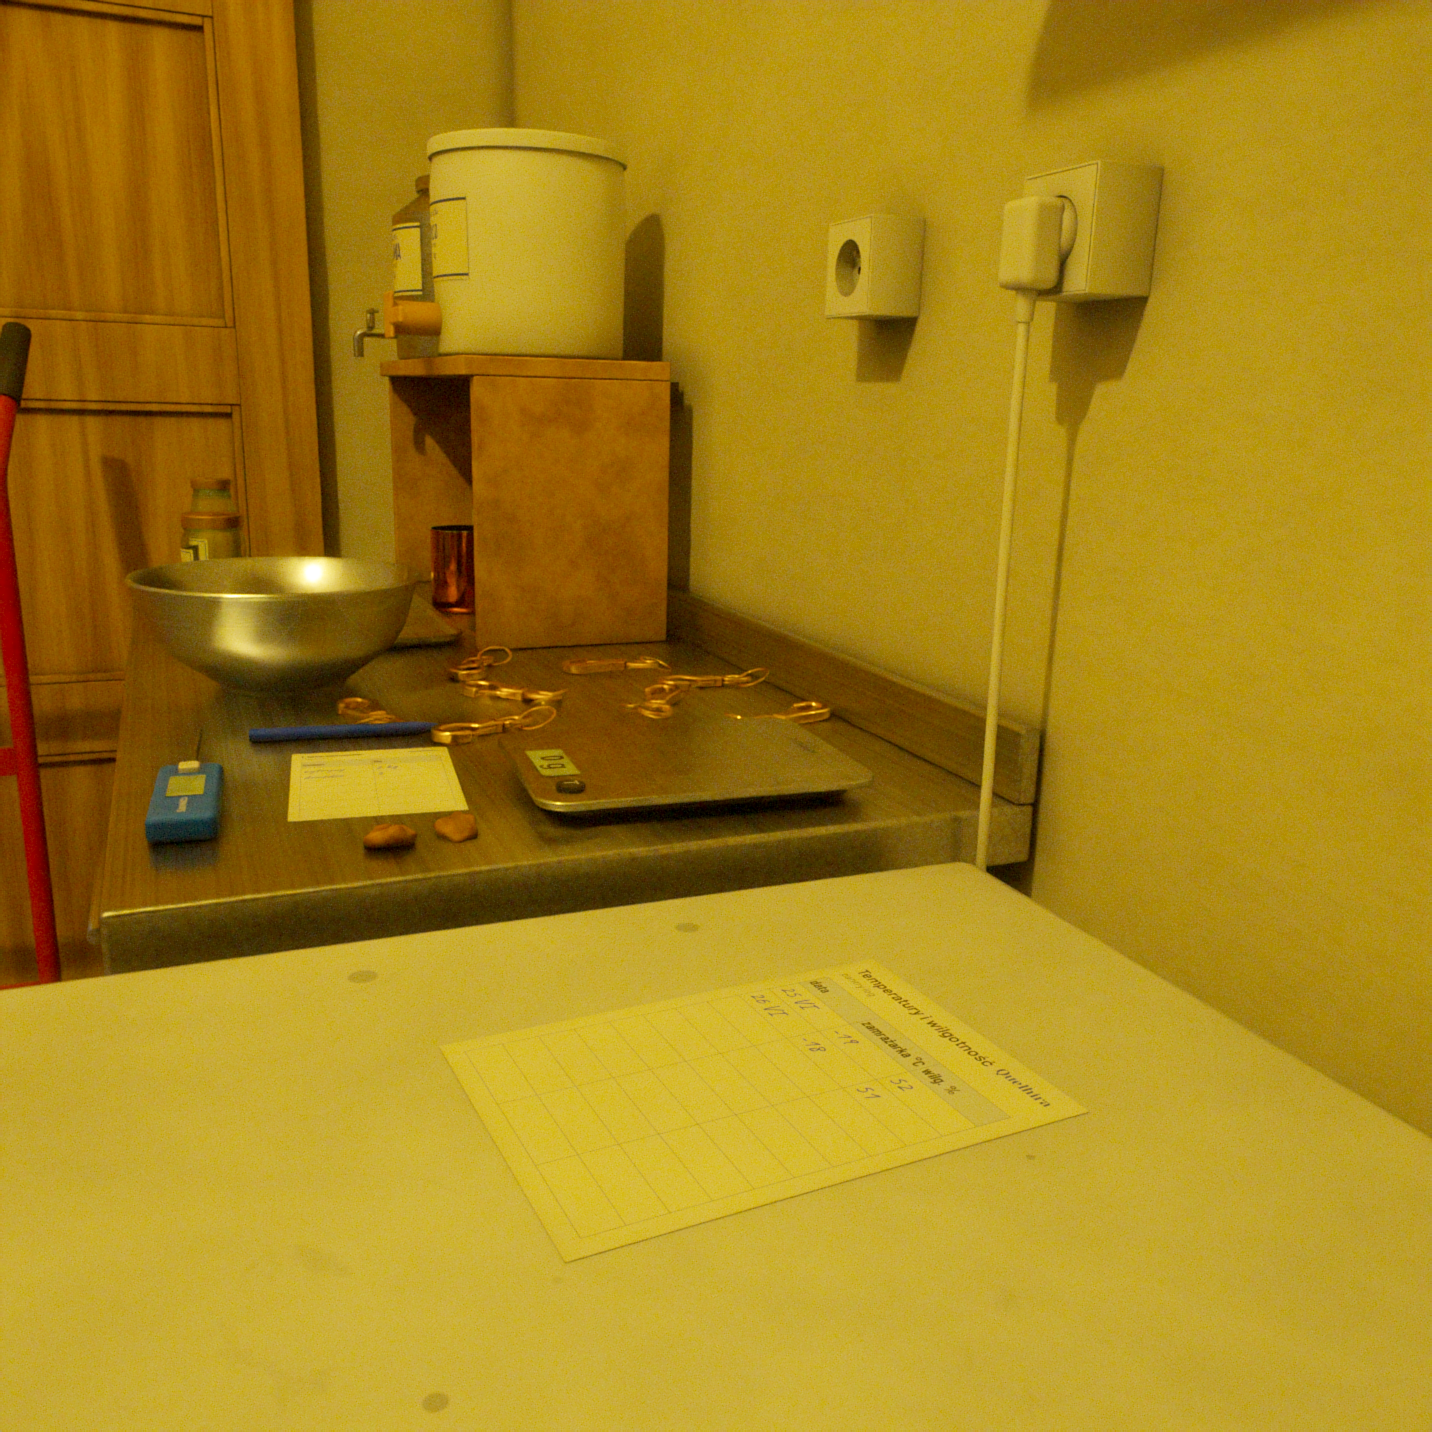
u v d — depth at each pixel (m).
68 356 1.700
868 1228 0.418
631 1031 0.541
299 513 1.854
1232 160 0.650
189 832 0.719
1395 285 0.571
